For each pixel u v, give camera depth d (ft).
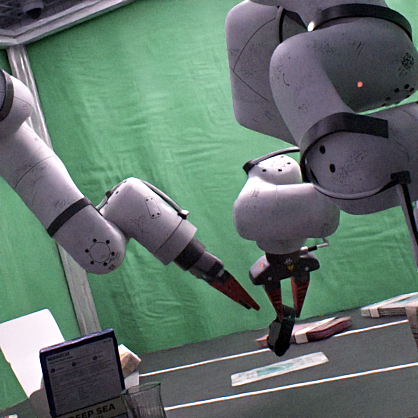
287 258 4.446
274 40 3.808
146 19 7.876
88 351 4.522
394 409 3.685
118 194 4.574
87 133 8.086
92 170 8.060
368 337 5.537
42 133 8.128
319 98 2.903
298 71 2.974
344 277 7.081
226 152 7.486
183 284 7.661
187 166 7.684
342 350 5.338
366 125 2.821
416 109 2.925
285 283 7.259
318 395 4.321
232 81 3.956
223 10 7.573
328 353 5.365
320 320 6.849
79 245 4.402
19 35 8.265
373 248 6.941
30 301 7.544
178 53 7.709
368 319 6.252
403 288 6.831
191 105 7.650
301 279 4.577
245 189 4.150
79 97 8.132
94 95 8.085
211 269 4.504
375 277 6.941
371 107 3.105
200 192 7.626
